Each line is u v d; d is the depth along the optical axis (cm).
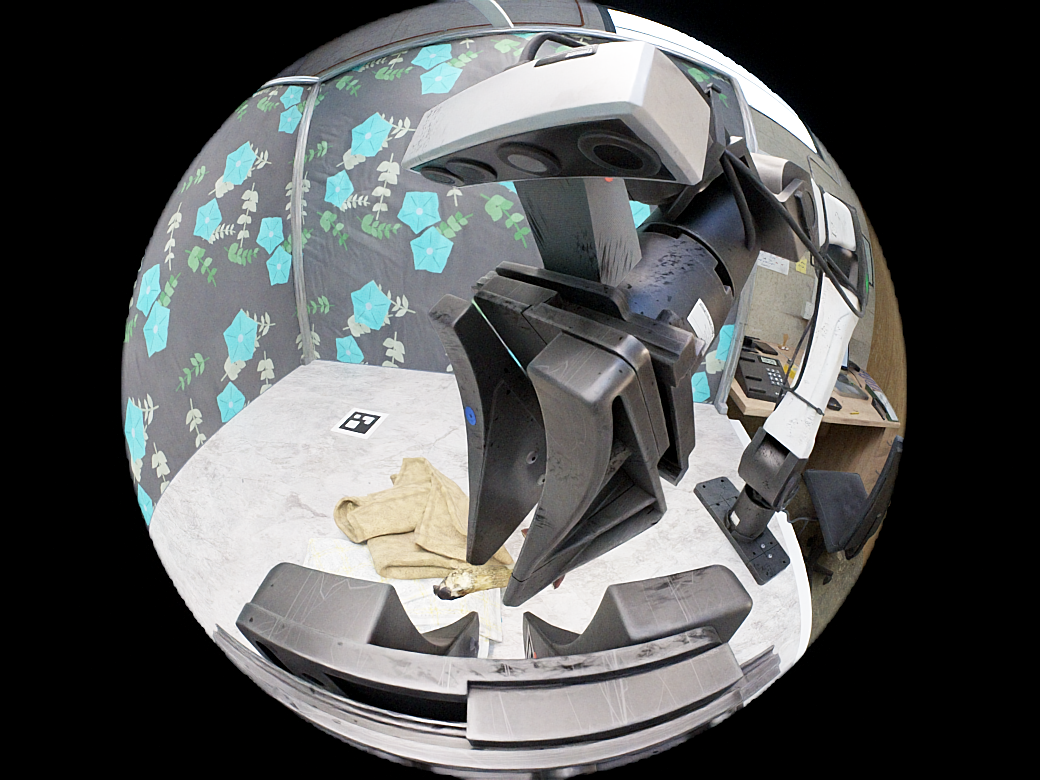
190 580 19.3
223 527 31.5
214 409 48.9
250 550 30.1
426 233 62.2
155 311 27.8
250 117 29.7
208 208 34.6
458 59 42.7
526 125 5.0
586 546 14.0
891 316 74.1
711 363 63.7
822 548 78.8
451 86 46.6
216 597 20.6
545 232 9.6
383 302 70.4
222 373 50.8
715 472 48.3
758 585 28.5
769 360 89.6
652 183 10.6
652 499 11.9
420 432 56.2
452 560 27.3
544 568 12.8
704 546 35.8
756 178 8.7
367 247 65.2
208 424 47.1
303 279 70.5
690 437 11.7
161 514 25.6
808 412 26.2
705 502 41.7
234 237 46.1
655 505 13.0
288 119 44.3
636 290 10.9
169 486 32.6
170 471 34.1
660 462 13.5
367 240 64.4
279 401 61.9
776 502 29.3
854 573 62.4
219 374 49.9
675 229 12.0
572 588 32.2
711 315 11.2
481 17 74.1
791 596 24.7
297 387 67.5
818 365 25.4
